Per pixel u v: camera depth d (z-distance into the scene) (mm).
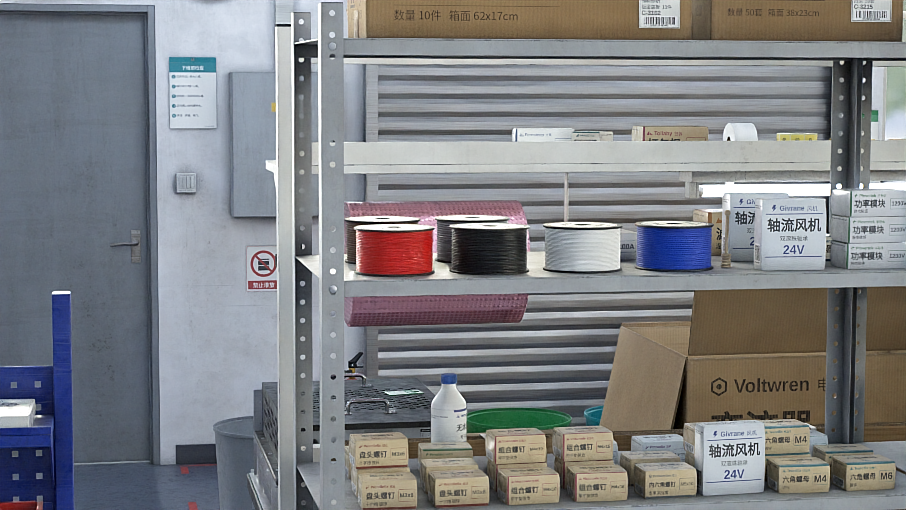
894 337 4500
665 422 4473
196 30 8374
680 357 4459
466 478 3422
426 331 8639
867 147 3993
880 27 3525
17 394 3019
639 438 3804
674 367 4485
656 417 4546
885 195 3523
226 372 8544
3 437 2846
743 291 4384
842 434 4037
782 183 8919
